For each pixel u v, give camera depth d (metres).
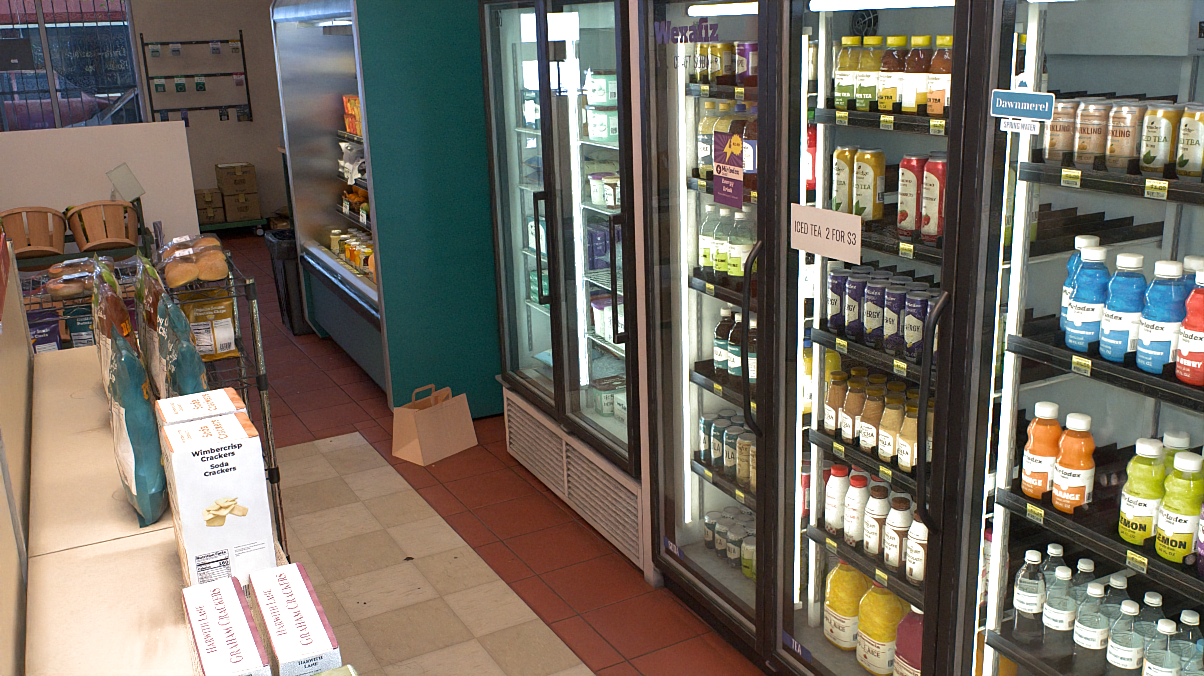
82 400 2.283
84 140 5.347
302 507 4.409
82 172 5.375
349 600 3.675
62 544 1.632
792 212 2.621
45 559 1.586
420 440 4.742
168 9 9.941
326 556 3.989
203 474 1.361
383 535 4.140
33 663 1.321
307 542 4.104
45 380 2.427
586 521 4.176
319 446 5.054
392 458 4.857
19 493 1.747
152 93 10.041
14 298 2.428
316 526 4.235
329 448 5.026
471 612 3.573
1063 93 2.565
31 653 1.343
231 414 1.465
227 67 10.279
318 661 1.051
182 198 5.605
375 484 4.608
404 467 4.752
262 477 1.399
